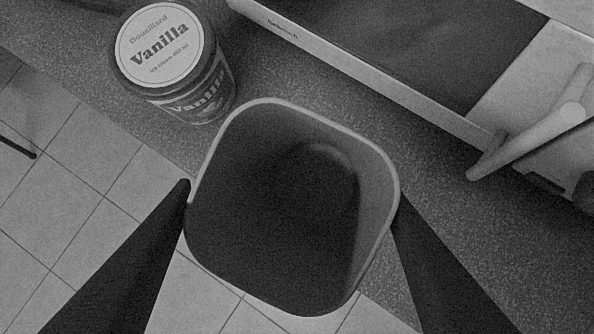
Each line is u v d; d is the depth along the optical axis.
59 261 1.393
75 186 1.441
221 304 1.306
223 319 1.296
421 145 0.421
